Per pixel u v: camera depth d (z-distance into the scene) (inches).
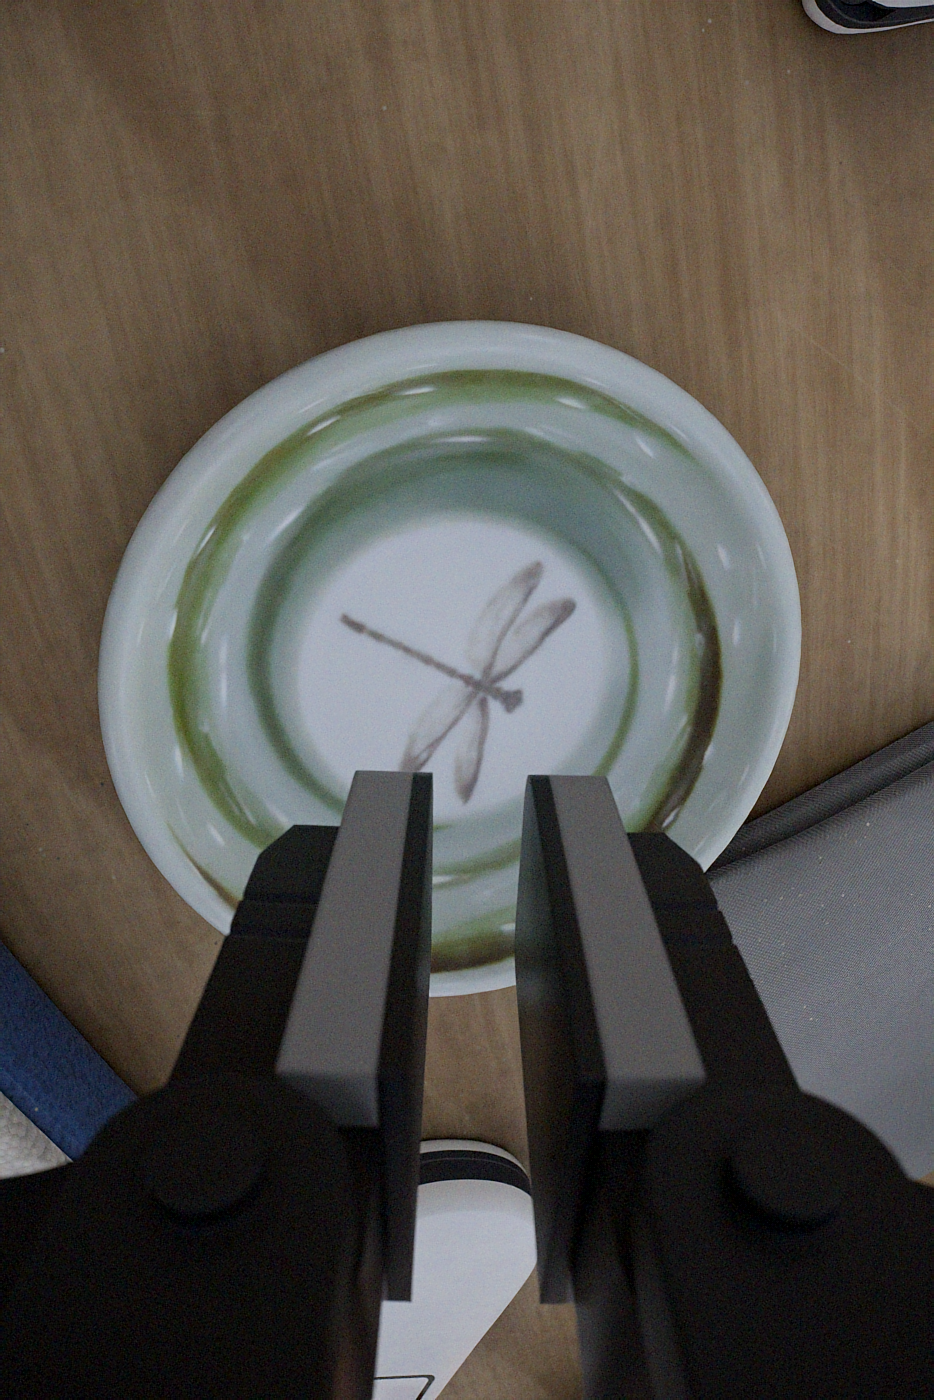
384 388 3.50
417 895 2.05
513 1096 6.62
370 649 4.43
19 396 3.82
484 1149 6.61
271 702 4.40
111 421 3.97
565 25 3.63
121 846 4.93
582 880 2.12
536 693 4.75
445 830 4.96
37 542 4.12
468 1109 6.57
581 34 3.67
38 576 4.19
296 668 4.38
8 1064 4.37
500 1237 6.26
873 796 5.59
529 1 3.56
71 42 3.23
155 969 5.35
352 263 3.92
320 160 3.69
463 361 3.43
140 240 3.66
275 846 2.53
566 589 4.54
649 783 4.99
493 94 3.71
